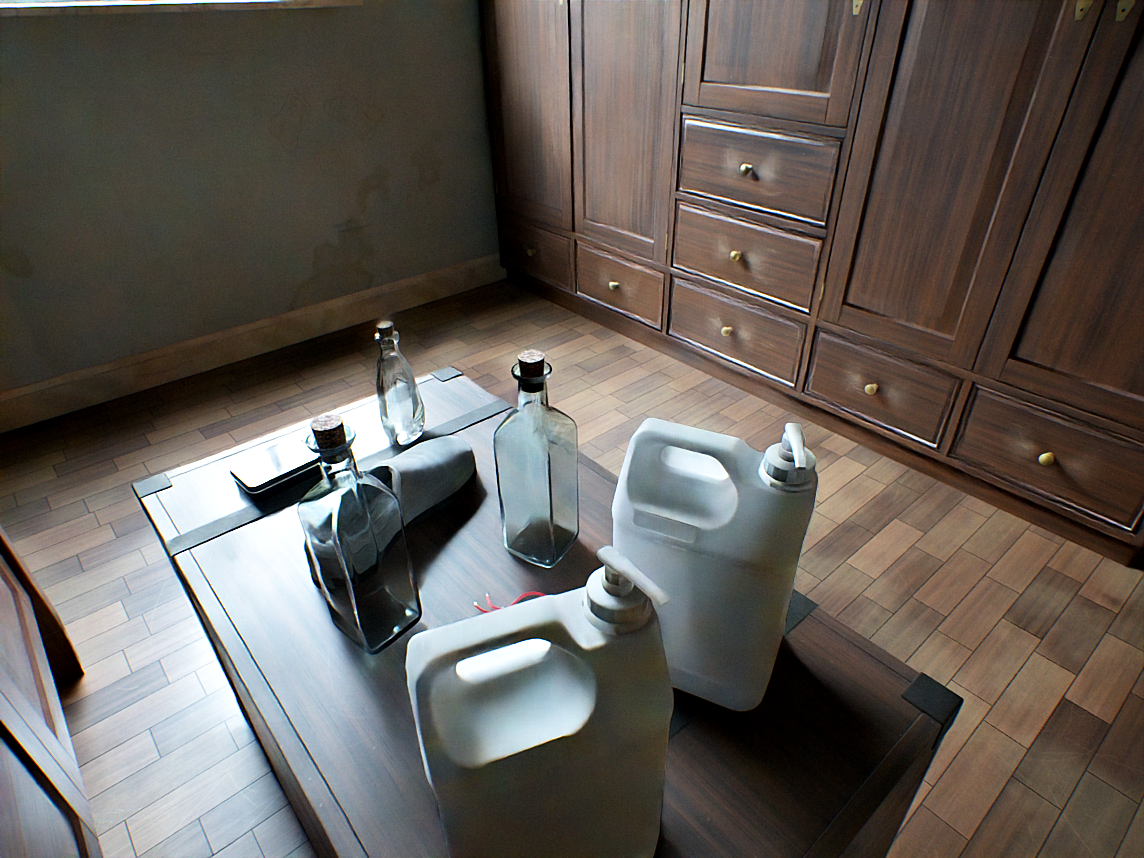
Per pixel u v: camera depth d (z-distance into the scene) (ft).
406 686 2.146
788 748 1.962
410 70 7.298
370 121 7.245
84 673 4.088
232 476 2.945
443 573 2.545
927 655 4.113
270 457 3.010
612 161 6.743
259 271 7.139
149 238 6.380
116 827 3.353
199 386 6.900
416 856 1.737
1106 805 3.384
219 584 2.516
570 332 7.829
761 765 1.921
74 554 4.924
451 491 2.847
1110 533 4.614
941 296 4.851
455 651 1.242
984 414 4.937
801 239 5.508
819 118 5.020
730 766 1.919
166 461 5.845
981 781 3.483
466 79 7.747
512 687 1.348
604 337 7.712
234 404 6.604
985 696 3.882
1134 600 4.453
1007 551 4.830
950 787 3.459
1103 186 3.944
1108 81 3.756
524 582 2.502
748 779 1.888
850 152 4.953
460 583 2.503
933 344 5.021
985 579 4.614
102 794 3.488
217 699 3.926
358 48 6.875
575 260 7.766
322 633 2.322
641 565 1.885
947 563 4.740
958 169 4.465
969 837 3.263
